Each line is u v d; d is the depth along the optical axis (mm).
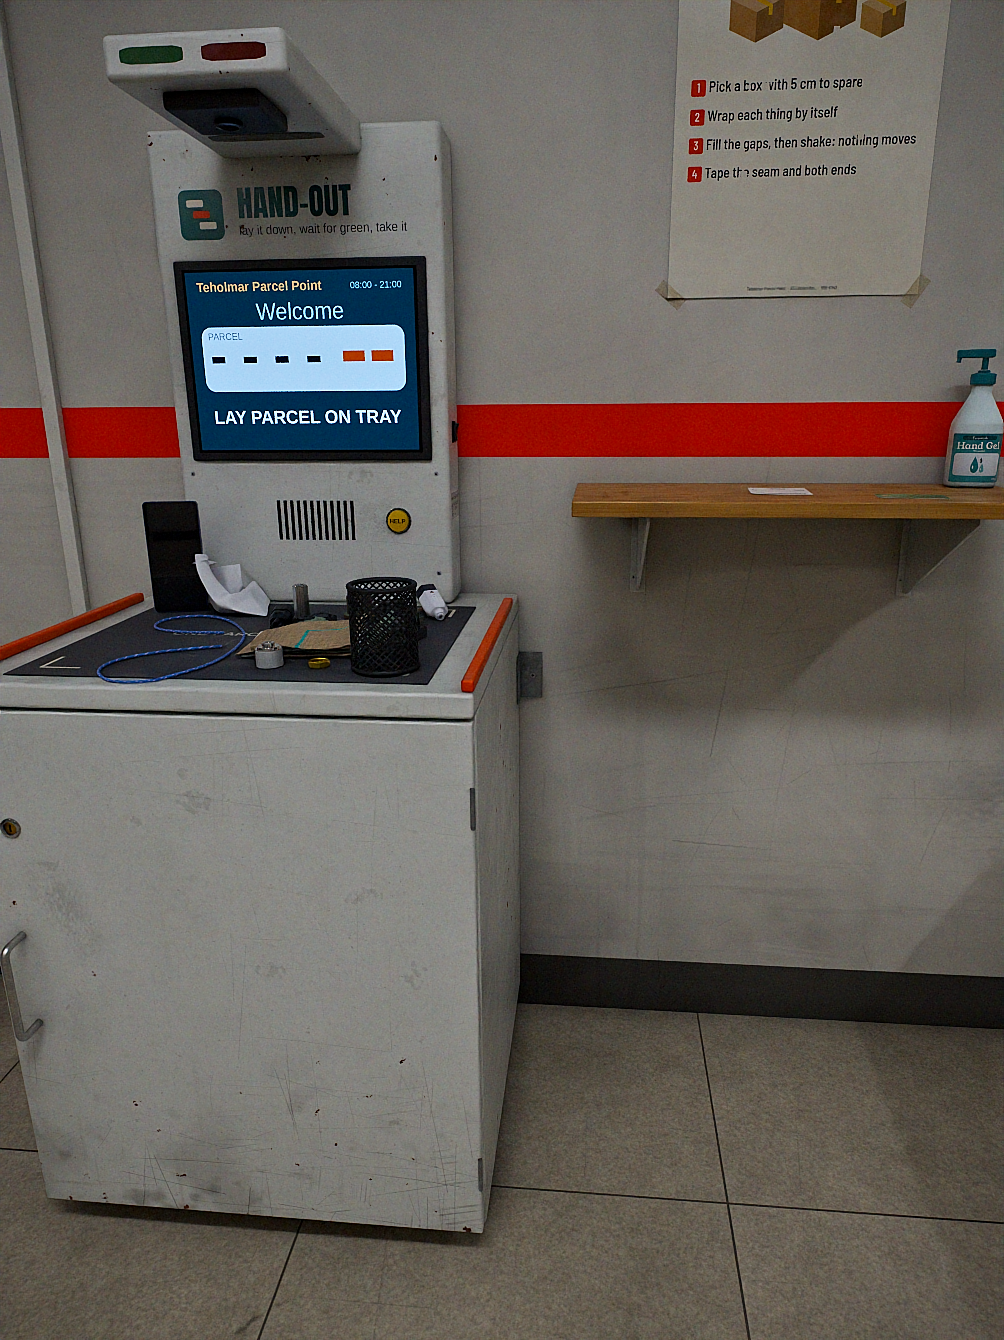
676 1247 1197
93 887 1059
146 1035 1115
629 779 1541
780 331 1314
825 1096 1458
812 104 1226
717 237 1284
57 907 1072
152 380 1421
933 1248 1192
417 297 1251
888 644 1432
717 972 1634
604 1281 1150
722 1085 1484
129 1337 1083
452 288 1317
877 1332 1084
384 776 981
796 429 1351
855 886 1559
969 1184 1290
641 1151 1353
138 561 1511
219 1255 1189
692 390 1349
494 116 1268
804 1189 1284
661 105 1245
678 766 1526
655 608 1451
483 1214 1159
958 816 1505
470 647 1131
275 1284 1149
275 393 1306
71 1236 1217
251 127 1035
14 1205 1265
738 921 1601
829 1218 1238
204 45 919
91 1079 1144
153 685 981
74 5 1277
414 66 1260
